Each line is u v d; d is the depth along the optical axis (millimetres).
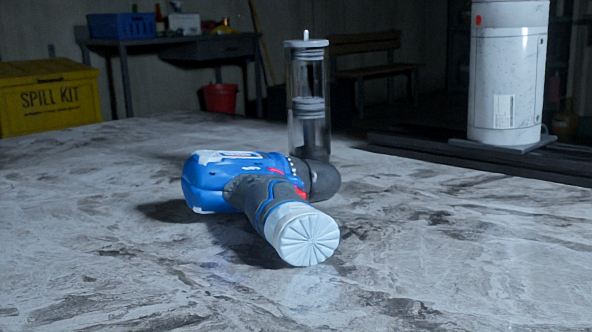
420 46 7337
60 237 611
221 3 5201
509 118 774
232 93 4865
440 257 539
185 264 538
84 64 4096
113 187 779
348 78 6099
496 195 705
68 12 4298
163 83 4931
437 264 524
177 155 940
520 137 781
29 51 4155
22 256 566
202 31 4899
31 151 994
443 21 7593
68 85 3871
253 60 4989
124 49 4030
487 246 560
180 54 4584
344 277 504
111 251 572
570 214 637
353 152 929
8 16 4025
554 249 549
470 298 463
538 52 760
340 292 478
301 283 496
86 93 3968
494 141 787
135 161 910
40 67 3918
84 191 765
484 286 482
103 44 4114
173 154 947
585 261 522
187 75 5080
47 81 3767
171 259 550
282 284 495
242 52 4712
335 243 534
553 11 7300
